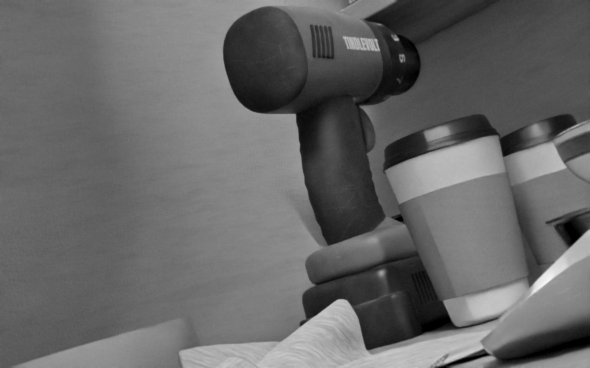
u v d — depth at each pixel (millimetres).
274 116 913
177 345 511
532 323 287
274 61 611
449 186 527
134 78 820
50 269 719
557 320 285
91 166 767
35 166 736
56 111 761
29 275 707
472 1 769
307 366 408
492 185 532
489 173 533
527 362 295
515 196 684
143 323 757
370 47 673
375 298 599
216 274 816
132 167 792
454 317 542
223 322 807
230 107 880
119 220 770
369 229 630
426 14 766
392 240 619
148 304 765
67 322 716
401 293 594
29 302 701
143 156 803
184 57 862
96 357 484
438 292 546
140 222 782
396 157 541
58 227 733
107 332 735
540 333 290
